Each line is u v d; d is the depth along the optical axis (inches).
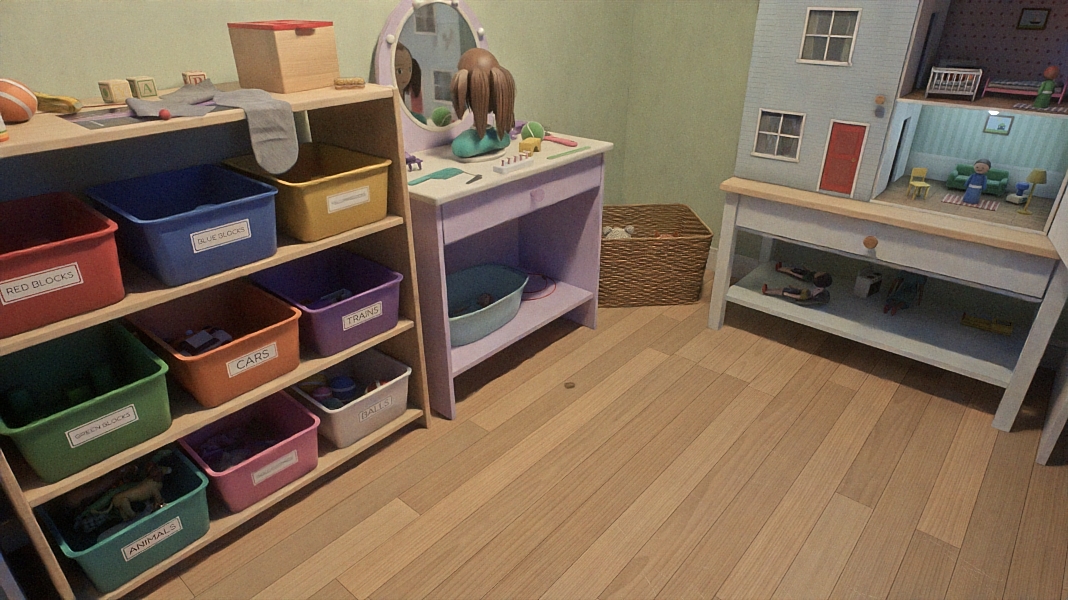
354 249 61.23
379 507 54.92
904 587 47.58
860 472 58.66
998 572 48.76
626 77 96.64
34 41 42.71
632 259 84.46
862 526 52.88
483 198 59.20
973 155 70.31
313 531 52.55
